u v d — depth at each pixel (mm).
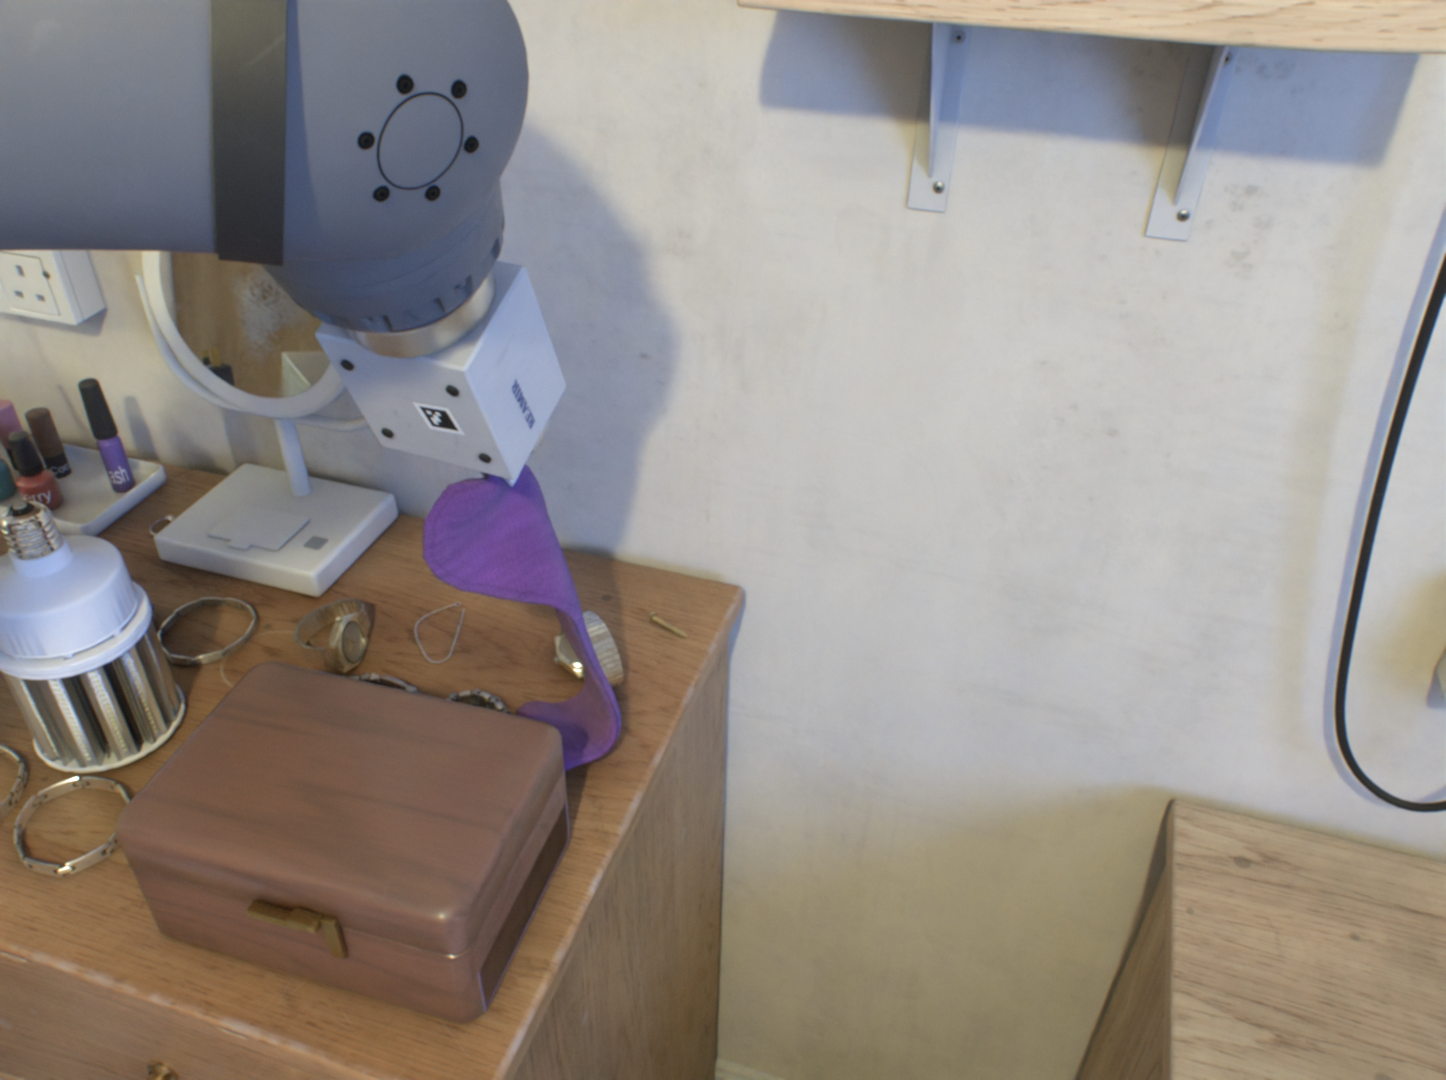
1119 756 904
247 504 940
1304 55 598
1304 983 759
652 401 853
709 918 1115
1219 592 792
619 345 835
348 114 322
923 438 797
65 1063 757
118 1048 711
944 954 1116
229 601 877
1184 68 618
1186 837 856
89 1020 699
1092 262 692
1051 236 691
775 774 1047
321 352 849
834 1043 1267
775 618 938
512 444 544
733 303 785
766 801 1072
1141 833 943
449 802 601
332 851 575
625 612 876
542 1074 688
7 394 1090
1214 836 857
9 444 937
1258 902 810
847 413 805
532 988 620
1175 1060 716
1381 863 838
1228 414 718
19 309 963
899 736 968
